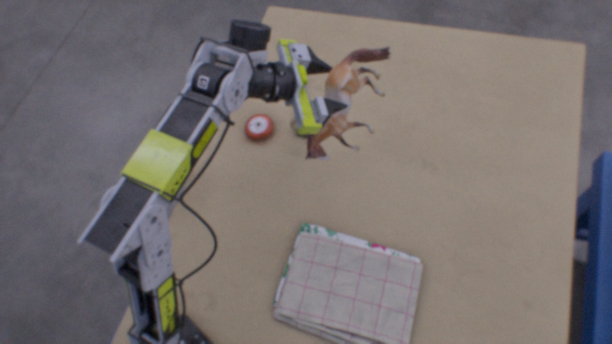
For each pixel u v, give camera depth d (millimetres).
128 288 643
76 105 2380
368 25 1180
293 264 881
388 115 1040
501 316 804
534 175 920
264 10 2512
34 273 1950
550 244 851
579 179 1793
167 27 2562
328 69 763
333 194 966
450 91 1046
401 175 963
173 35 2524
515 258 848
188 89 596
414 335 811
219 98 577
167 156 548
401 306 821
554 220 871
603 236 1177
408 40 1136
